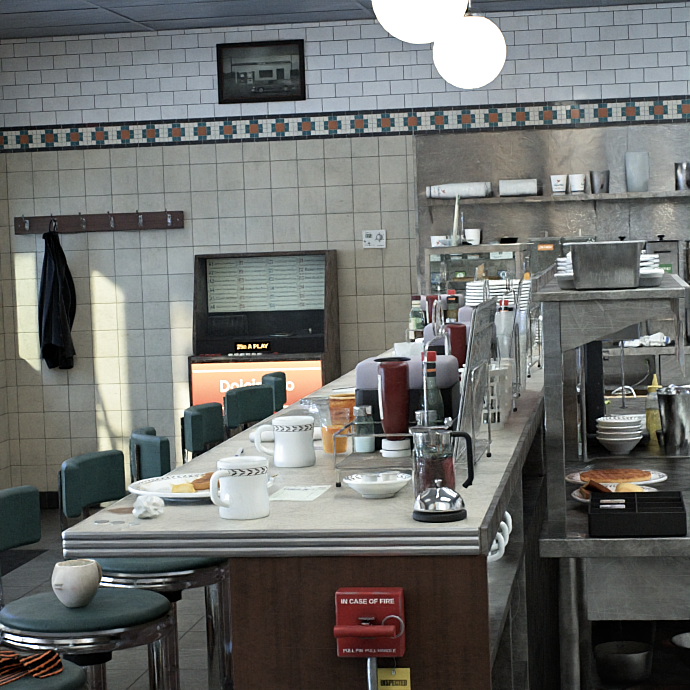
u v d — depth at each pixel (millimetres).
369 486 3001
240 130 10124
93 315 10322
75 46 10237
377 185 10026
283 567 2747
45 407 10401
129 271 10273
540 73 9851
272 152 10104
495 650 2843
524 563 3747
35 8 9028
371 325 10082
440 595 2713
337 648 2702
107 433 10354
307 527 2750
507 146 9903
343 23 9997
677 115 9754
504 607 3111
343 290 10093
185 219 10206
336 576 2736
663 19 9733
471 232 9807
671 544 3734
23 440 10434
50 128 10290
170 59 10158
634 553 3746
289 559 2745
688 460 4928
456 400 3433
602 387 5307
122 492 4564
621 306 3734
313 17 9820
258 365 9612
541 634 4365
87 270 10310
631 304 3730
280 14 9598
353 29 9990
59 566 3721
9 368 10419
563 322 3754
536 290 3743
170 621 3767
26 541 3920
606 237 9854
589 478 4461
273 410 6699
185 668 6433
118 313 10299
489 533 2732
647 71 9763
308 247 10107
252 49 10076
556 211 9886
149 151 10210
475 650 2710
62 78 10260
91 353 10338
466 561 2704
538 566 4309
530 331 5349
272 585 2752
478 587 2704
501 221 9935
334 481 3249
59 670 3178
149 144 10208
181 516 2905
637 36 9759
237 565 2758
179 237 10216
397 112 9983
